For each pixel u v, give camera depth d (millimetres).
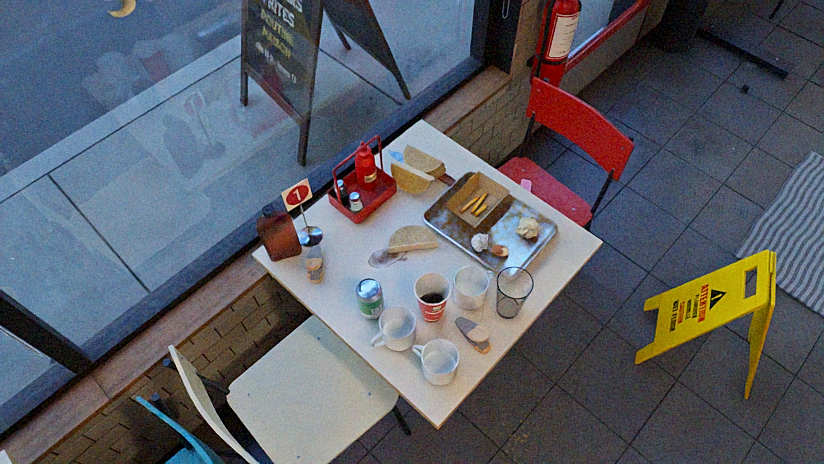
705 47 3133
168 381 1716
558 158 2707
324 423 1600
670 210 2542
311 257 1520
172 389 1761
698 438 2009
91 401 1514
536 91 1872
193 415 1959
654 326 2242
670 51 3097
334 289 1507
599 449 1993
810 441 1998
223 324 1754
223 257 1723
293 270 1539
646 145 2748
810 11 3309
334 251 1570
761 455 1975
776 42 3157
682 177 2641
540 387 2115
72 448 1558
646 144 2751
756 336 1923
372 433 2029
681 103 2900
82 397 1520
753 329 2044
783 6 3334
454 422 2048
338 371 1682
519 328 1444
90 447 1620
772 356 2170
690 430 2025
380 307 1417
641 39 3169
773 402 2075
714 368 2148
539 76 2171
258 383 1663
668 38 3045
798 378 2126
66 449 1541
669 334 2030
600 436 2017
